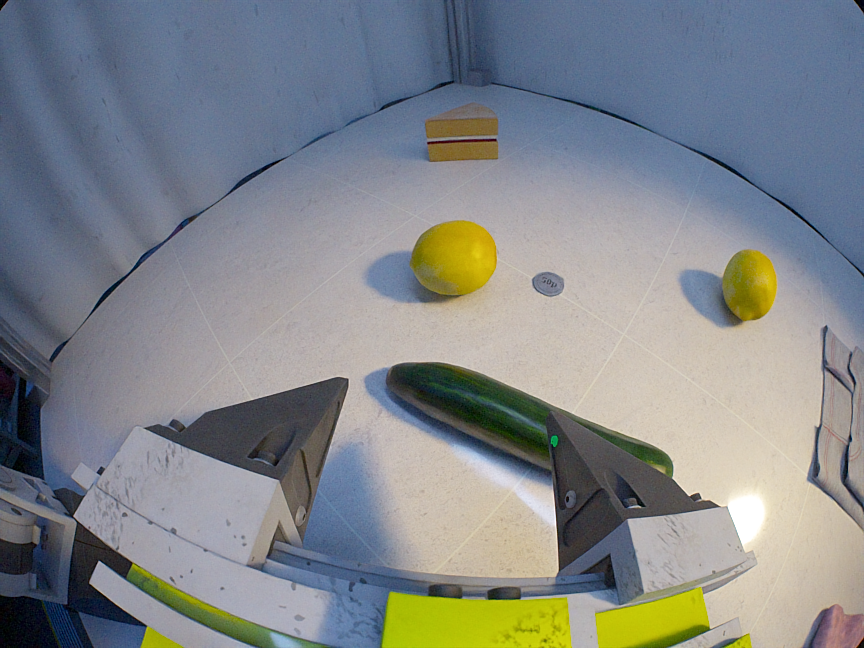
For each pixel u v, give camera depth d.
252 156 0.477
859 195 0.185
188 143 0.366
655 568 0.052
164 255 0.396
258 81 0.388
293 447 0.076
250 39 0.330
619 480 0.084
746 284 0.206
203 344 0.287
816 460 0.139
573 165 0.395
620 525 0.065
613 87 0.472
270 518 0.057
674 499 0.073
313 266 0.328
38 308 0.269
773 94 0.242
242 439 0.073
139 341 0.303
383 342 0.267
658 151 0.420
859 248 0.224
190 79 0.317
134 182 0.337
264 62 0.372
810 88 0.172
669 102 0.401
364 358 0.260
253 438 0.075
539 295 0.277
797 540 0.113
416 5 0.471
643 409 0.209
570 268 0.291
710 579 0.052
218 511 0.052
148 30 0.211
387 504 0.196
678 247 0.295
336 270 0.320
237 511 0.053
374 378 0.249
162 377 0.270
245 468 0.064
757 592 0.105
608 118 0.497
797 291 0.242
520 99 0.560
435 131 0.385
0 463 0.727
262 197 0.433
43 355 0.304
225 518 0.051
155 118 0.306
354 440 0.223
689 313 0.248
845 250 0.254
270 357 0.270
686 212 0.328
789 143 0.266
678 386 0.213
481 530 0.180
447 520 0.186
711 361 0.219
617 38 0.389
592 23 0.396
